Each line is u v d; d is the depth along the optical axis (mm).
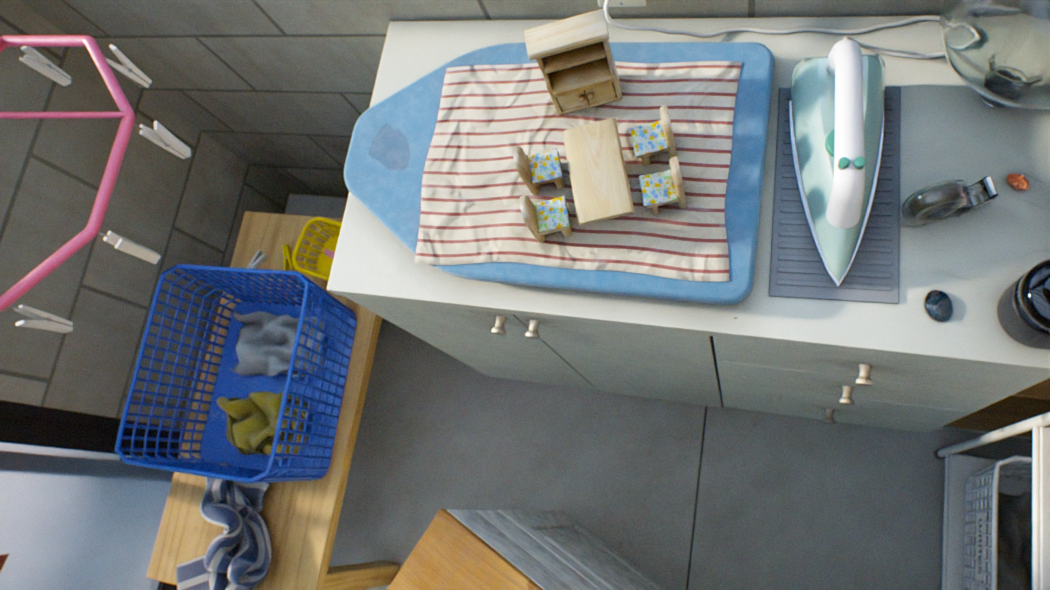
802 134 963
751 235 952
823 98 941
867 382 1019
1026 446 1588
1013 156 942
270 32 1372
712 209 973
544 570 1125
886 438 1661
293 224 1692
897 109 992
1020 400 1536
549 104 1079
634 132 988
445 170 1093
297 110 1678
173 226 1832
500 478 1858
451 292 1091
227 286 1577
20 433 1505
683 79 1035
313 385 1425
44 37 791
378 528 1904
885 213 957
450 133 1108
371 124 1151
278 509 1512
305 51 1417
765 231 996
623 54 1071
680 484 1746
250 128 1823
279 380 1587
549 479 1827
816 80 951
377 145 1138
